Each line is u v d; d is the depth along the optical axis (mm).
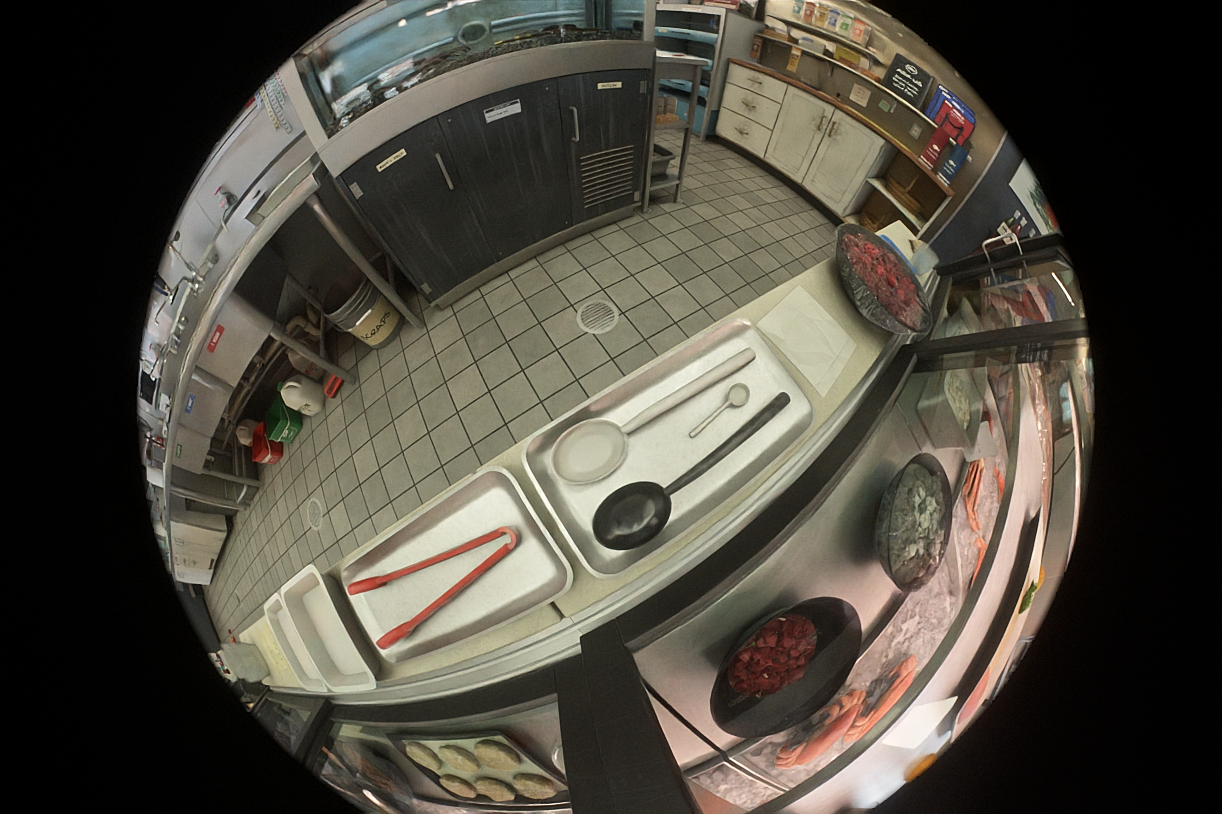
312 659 136
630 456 279
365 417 1034
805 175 1359
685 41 1156
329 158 314
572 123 718
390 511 915
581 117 708
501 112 556
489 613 227
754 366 308
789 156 1337
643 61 534
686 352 303
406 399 1060
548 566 246
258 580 644
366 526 886
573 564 251
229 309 298
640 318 1166
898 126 593
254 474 853
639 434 285
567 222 1163
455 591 213
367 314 908
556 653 233
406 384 1081
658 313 1174
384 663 191
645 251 1289
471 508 261
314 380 1097
